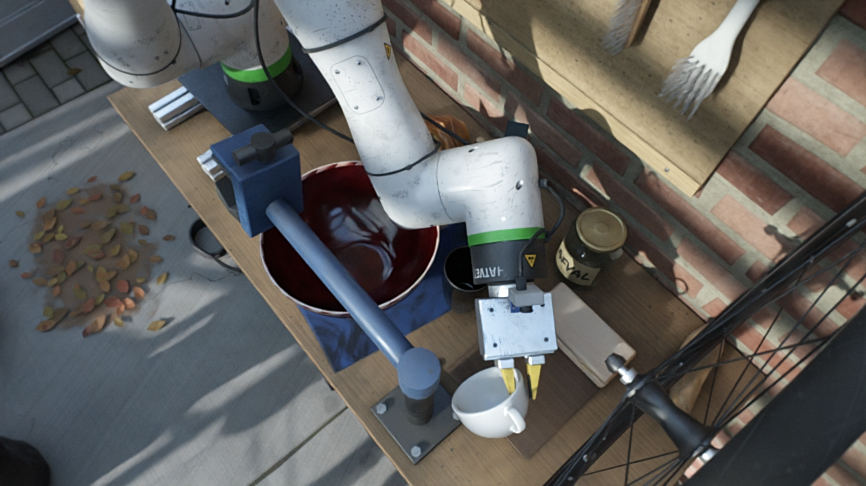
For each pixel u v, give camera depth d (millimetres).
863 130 587
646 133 798
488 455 859
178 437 1717
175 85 1189
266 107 1098
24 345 1838
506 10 874
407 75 1220
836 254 699
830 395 204
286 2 635
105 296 1919
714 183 785
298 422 1747
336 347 929
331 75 692
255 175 715
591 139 926
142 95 1174
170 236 2034
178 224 2064
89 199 2092
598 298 986
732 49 625
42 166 2167
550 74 876
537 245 727
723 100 671
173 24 800
